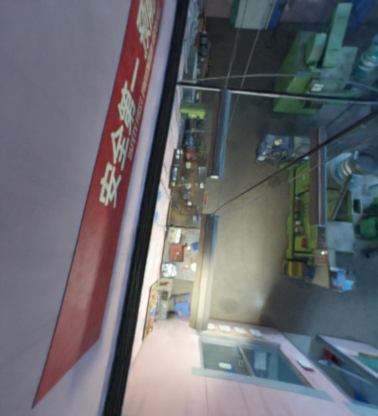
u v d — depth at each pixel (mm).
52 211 768
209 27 6218
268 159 5174
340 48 4234
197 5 4629
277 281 4698
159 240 3520
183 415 1911
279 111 5590
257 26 6122
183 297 4637
